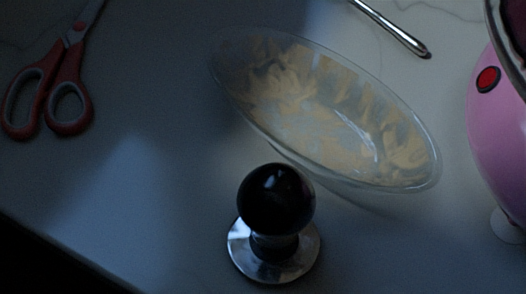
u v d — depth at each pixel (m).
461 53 0.663
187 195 0.586
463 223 0.571
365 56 0.660
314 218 0.574
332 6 0.693
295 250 0.546
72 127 0.609
